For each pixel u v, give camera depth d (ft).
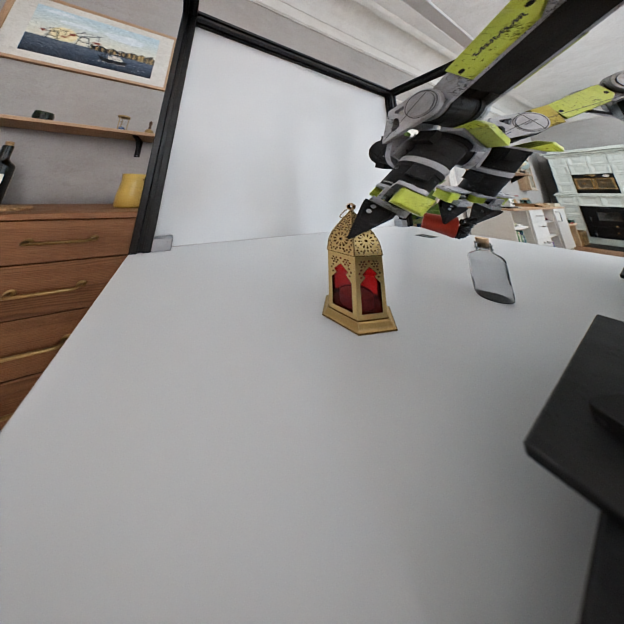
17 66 2.952
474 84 0.664
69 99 3.138
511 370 0.517
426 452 0.348
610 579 0.182
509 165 1.058
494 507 0.288
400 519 0.276
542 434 0.280
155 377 0.477
